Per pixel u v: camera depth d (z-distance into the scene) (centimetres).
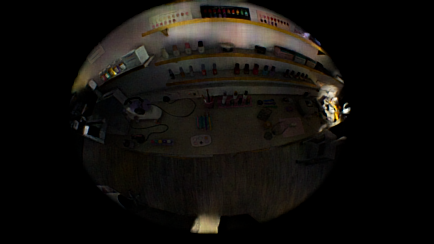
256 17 21.7
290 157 126.6
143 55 39.0
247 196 102.2
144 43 36.1
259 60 54.0
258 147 64.3
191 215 82.8
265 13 15.1
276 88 73.0
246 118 76.5
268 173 120.1
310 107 64.0
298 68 52.5
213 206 96.5
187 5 15.7
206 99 81.1
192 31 35.1
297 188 84.0
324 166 85.6
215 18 21.7
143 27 24.0
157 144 69.7
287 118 72.6
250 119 75.8
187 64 58.1
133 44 33.6
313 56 34.0
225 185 119.3
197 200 105.4
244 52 43.0
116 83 60.4
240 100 76.0
